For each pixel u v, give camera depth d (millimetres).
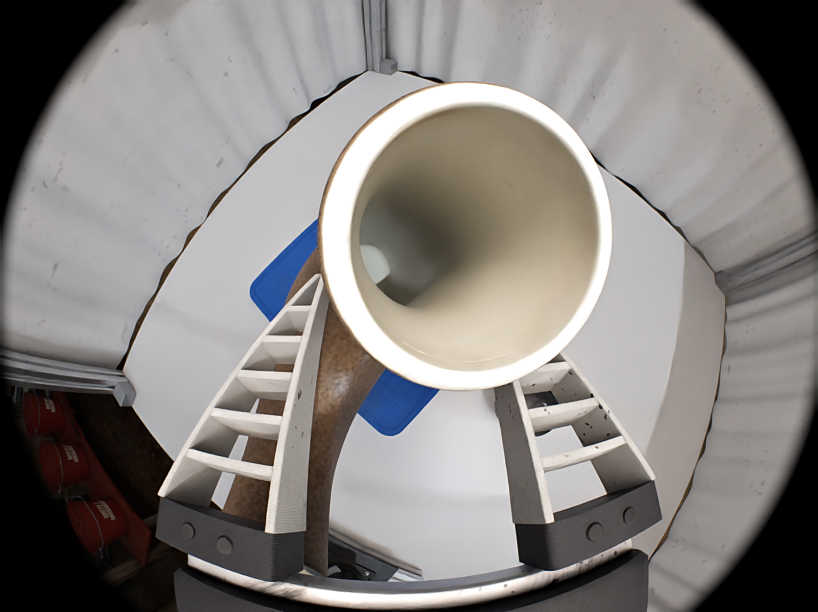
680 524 289
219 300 418
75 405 892
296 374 69
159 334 394
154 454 924
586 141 526
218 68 282
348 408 137
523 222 62
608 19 230
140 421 964
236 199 474
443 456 372
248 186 482
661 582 210
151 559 540
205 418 56
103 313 302
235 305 418
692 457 359
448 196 90
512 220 66
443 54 517
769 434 183
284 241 451
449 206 96
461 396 397
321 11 351
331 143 516
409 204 115
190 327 402
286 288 425
